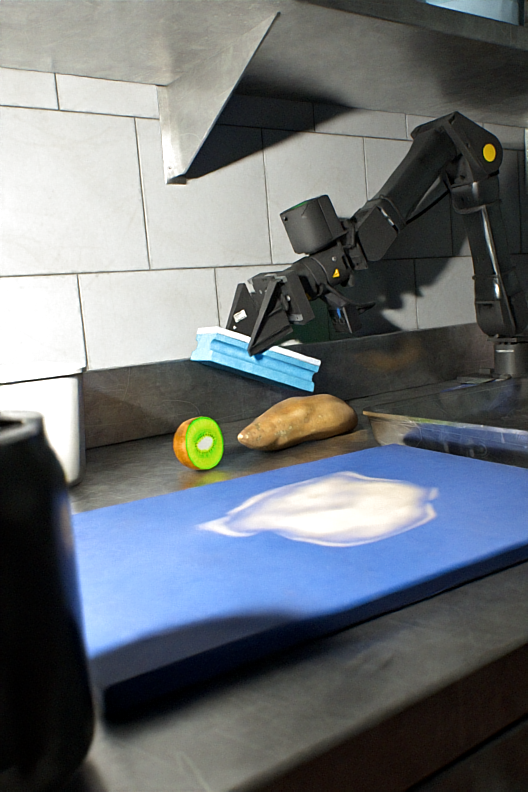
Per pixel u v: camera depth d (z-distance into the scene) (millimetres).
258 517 513
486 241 1146
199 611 363
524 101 1204
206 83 882
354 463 657
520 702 338
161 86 962
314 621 349
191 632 340
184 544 469
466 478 575
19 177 868
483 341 1344
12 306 871
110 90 927
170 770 261
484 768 341
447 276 1310
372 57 918
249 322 1008
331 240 987
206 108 890
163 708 303
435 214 1284
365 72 978
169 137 973
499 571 418
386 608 372
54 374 673
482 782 341
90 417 912
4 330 867
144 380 952
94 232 925
